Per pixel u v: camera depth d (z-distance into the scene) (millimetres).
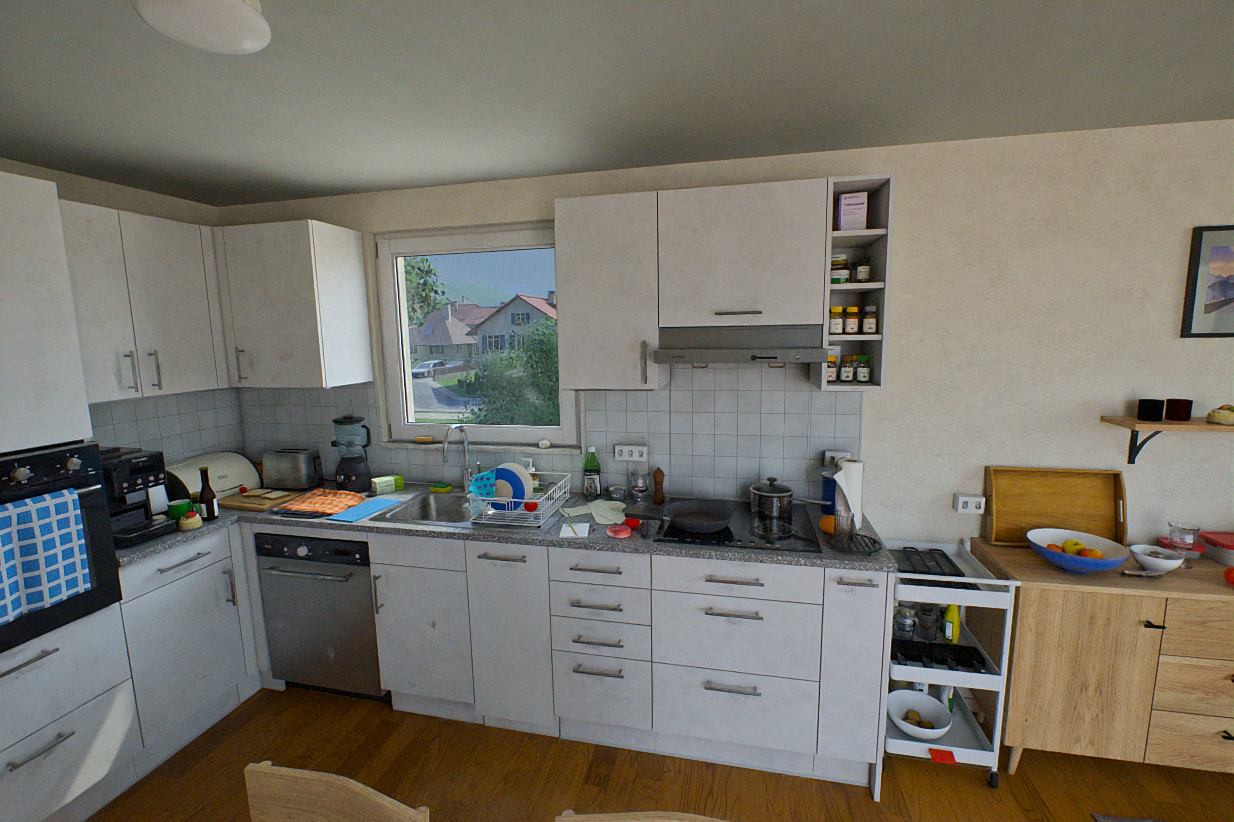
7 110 1624
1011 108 1777
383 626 2308
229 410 2987
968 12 1225
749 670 1957
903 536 2331
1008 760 2082
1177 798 1886
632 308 2103
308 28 1242
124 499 2051
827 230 1906
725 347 2062
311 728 2332
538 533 2098
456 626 2222
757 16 1233
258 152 2067
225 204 2851
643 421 2518
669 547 1938
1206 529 2068
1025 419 2161
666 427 2496
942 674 1924
